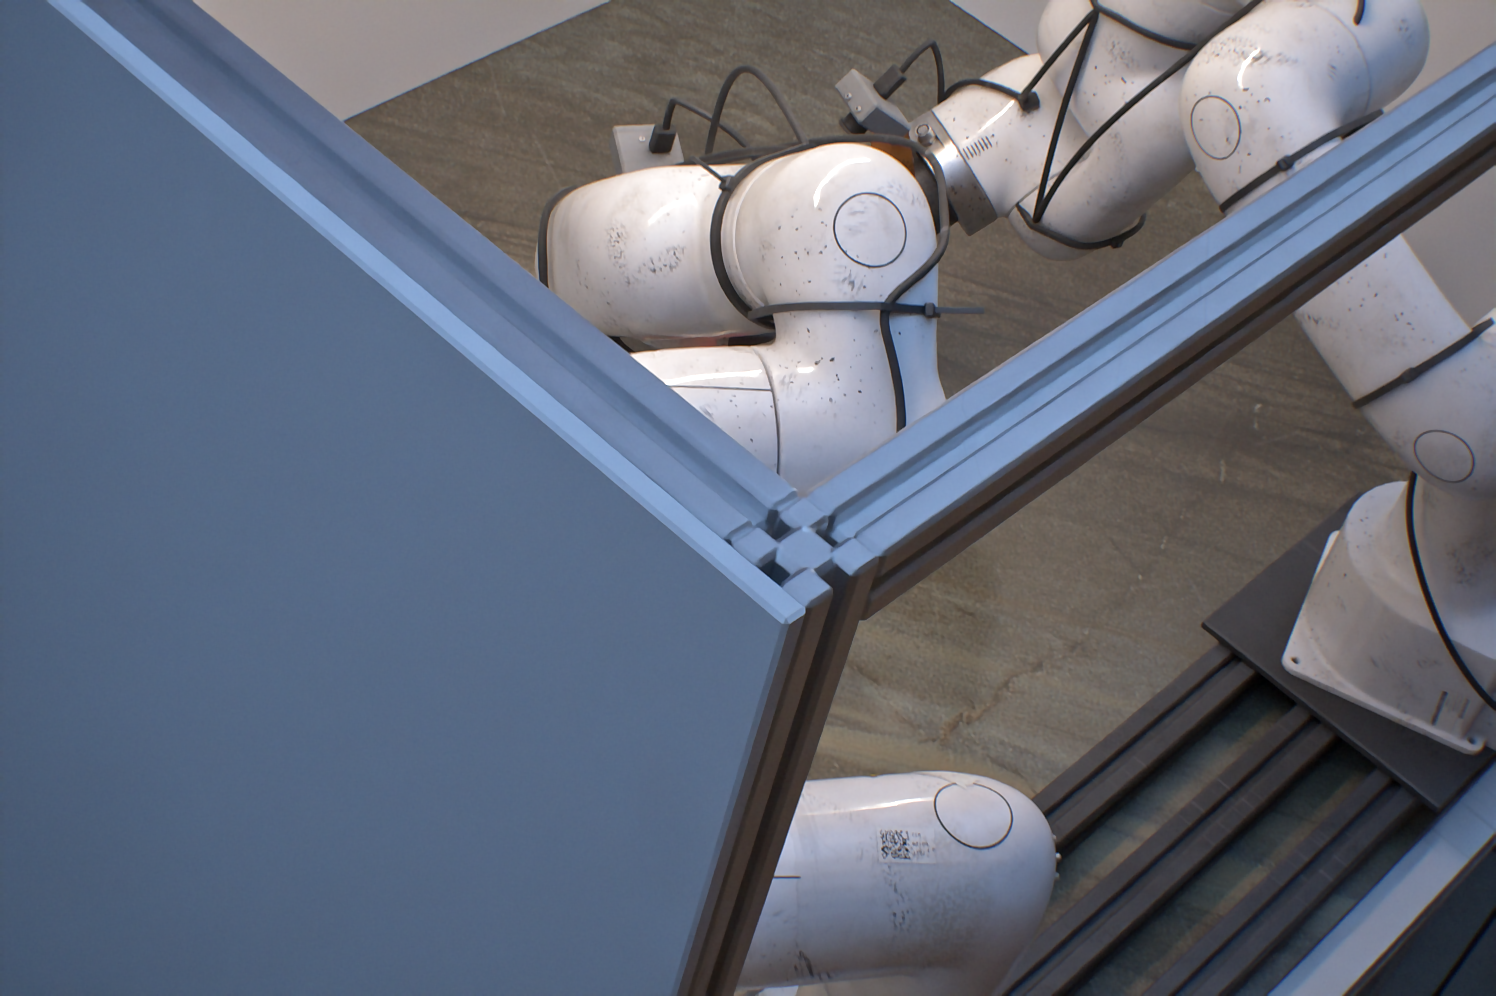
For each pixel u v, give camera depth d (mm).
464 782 540
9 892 797
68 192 547
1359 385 1238
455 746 536
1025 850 966
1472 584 1381
